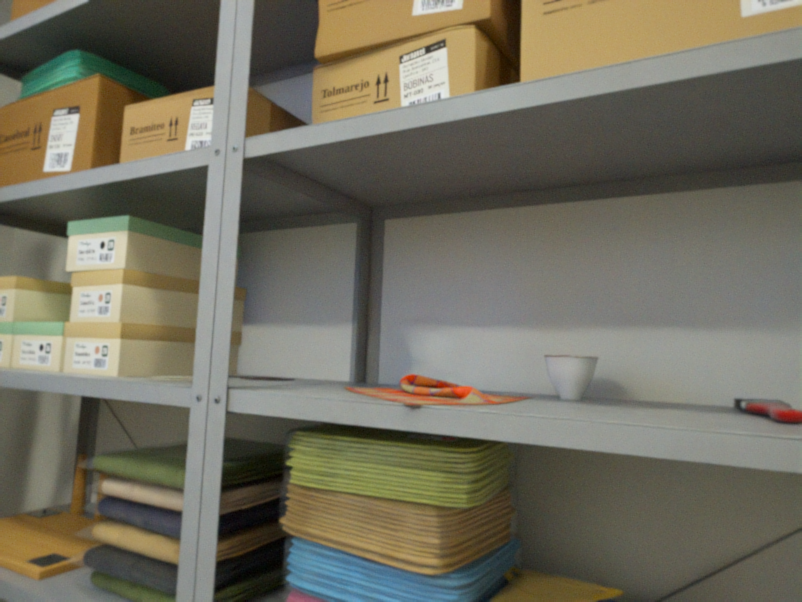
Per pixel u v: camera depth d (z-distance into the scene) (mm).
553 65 715
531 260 1069
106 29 1278
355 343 1196
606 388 981
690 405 870
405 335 1181
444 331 1139
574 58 704
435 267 1164
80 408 1617
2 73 1452
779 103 690
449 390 796
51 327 1179
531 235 1074
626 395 965
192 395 866
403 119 740
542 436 614
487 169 969
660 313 953
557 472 1006
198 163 920
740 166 908
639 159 895
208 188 898
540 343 1044
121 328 1069
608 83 618
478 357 1099
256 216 1370
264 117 1092
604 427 585
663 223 966
